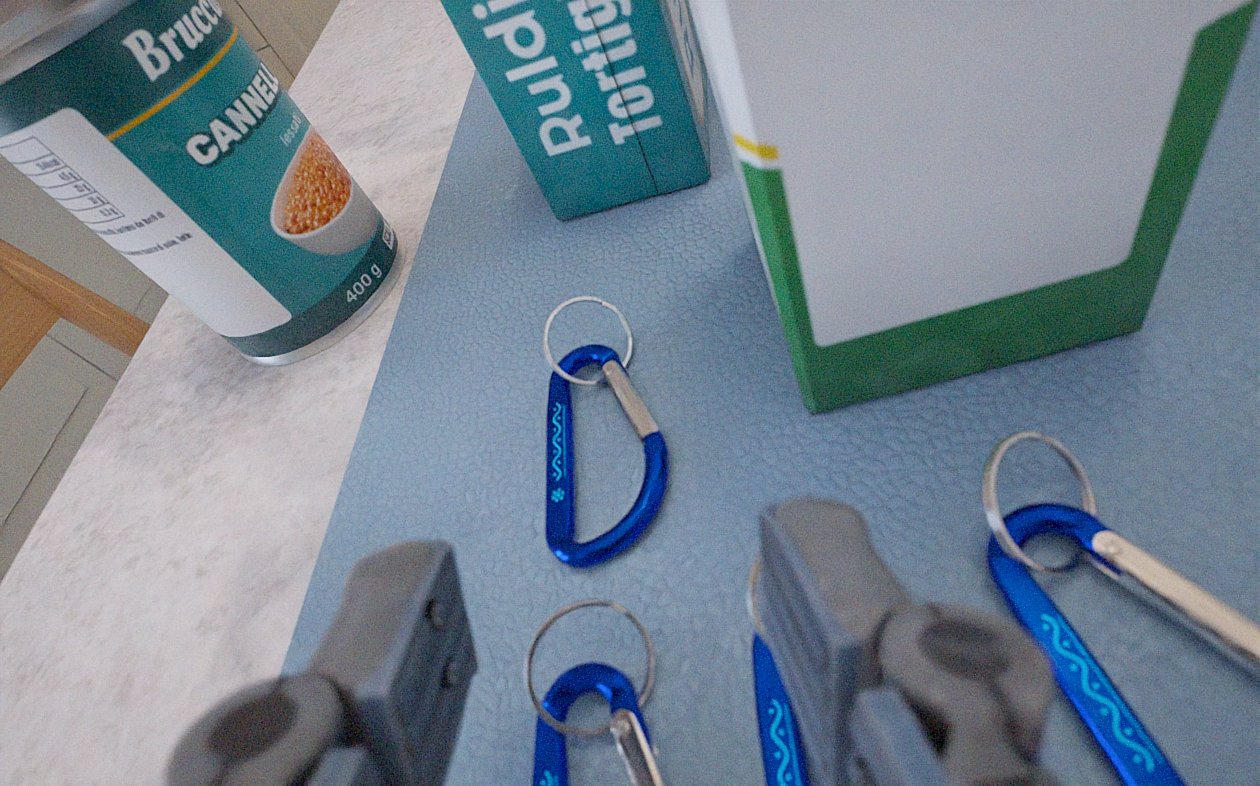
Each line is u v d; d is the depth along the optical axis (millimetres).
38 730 175
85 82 165
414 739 71
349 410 211
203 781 58
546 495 154
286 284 217
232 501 204
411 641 74
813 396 141
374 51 422
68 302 531
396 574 83
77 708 175
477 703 135
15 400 1452
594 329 191
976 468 129
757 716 112
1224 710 96
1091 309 126
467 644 93
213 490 210
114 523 218
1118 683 102
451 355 206
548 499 154
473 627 146
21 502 1418
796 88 89
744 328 171
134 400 262
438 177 287
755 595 113
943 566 121
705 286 186
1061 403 131
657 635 131
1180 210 109
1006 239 112
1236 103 161
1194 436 119
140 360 280
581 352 176
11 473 1410
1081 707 97
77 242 1674
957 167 100
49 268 527
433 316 222
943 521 125
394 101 358
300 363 237
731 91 90
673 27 187
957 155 99
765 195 102
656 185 214
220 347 263
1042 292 122
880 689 61
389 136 332
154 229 193
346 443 202
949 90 91
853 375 137
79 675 182
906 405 142
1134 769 91
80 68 163
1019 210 107
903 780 53
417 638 76
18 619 205
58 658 189
